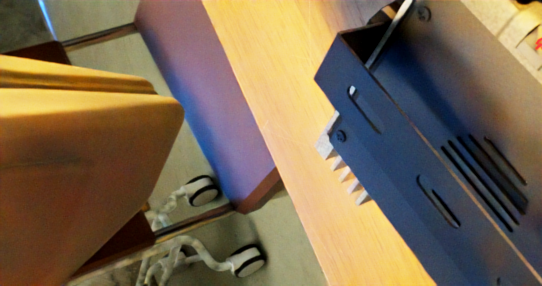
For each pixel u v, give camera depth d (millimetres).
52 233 55
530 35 171
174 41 1024
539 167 180
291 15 327
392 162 199
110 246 942
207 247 2368
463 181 205
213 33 917
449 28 192
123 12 2378
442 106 203
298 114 347
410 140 190
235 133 948
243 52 374
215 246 2307
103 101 54
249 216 2031
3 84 51
